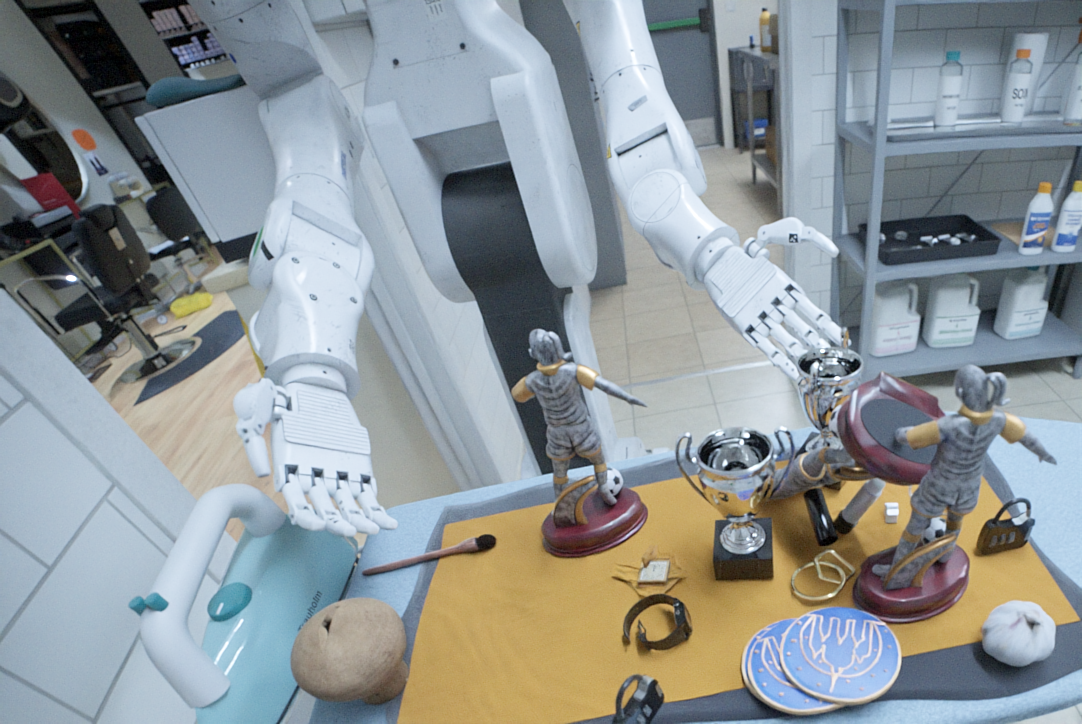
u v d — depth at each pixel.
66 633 0.421
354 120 0.613
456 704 0.438
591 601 0.491
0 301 0.387
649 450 1.329
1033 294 1.984
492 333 0.739
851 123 1.681
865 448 0.370
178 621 0.381
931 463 0.368
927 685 0.413
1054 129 1.487
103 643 0.455
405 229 1.278
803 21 1.466
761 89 4.452
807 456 0.451
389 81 0.502
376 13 0.453
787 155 1.793
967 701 0.404
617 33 0.565
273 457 0.416
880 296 1.931
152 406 2.974
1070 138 1.482
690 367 2.445
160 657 0.371
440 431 1.572
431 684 0.451
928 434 0.340
